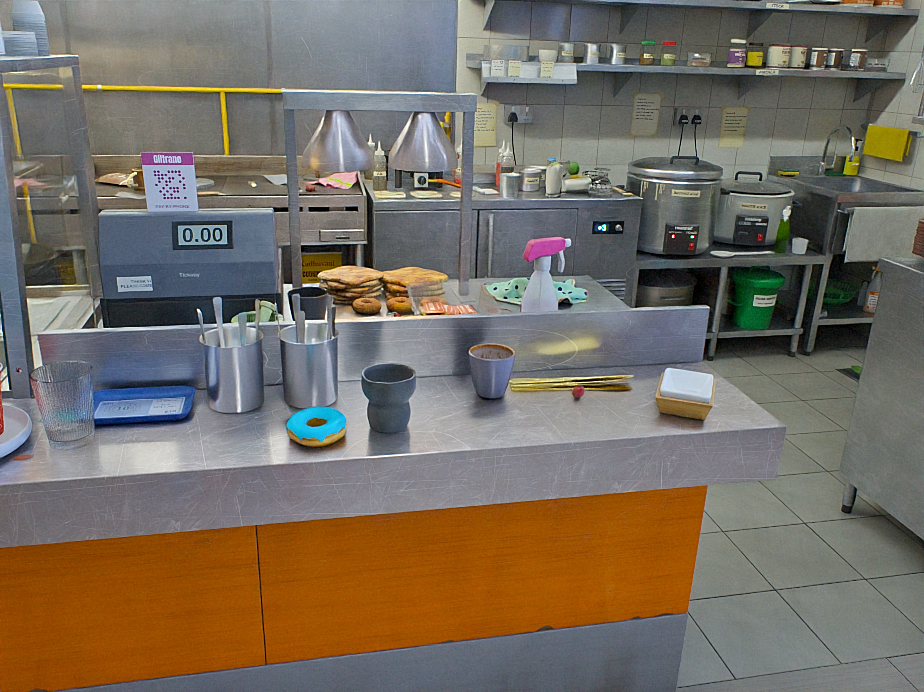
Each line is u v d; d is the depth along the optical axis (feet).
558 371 5.156
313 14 11.789
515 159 13.018
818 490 9.264
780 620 7.102
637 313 5.157
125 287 5.204
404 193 11.096
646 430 4.383
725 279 12.593
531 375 5.079
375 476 4.058
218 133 12.105
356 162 5.871
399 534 5.028
